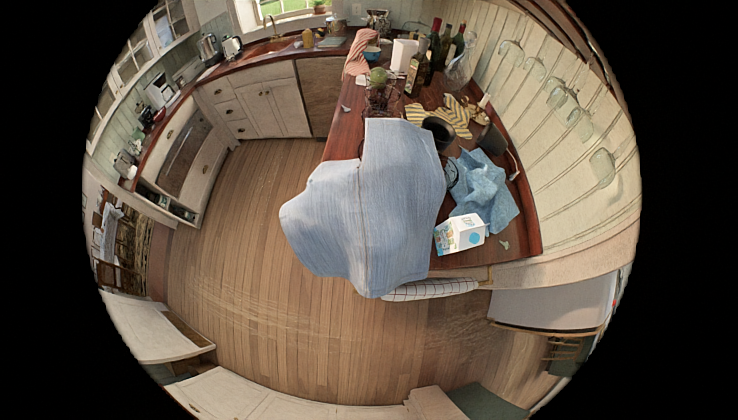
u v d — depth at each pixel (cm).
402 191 27.8
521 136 38.2
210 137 117.2
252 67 80.9
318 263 30.8
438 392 57.2
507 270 39.1
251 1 65.7
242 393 37.9
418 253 30.4
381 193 27.2
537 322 43.2
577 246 14.6
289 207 29.4
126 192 43.7
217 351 68.9
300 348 85.8
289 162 150.0
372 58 61.9
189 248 108.5
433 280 41.7
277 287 105.2
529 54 22.9
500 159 44.3
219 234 118.2
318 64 85.2
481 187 32.0
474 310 97.7
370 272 24.9
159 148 60.2
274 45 95.6
